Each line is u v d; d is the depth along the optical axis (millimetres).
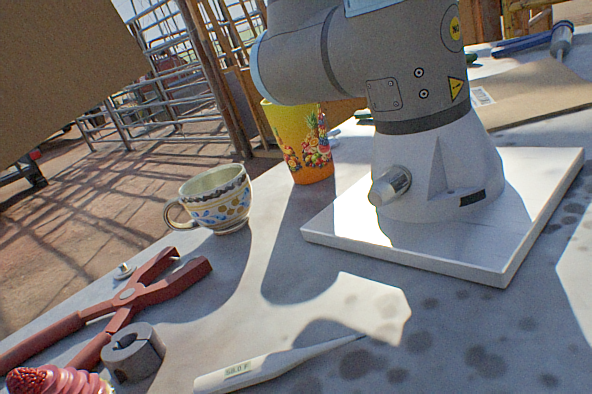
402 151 364
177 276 430
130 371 325
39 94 307
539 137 492
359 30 340
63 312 477
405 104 345
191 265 442
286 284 387
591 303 263
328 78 387
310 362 293
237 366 294
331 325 320
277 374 285
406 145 361
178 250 529
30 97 303
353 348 292
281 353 293
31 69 302
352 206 446
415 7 310
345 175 575
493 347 257
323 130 567
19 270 3209
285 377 288
